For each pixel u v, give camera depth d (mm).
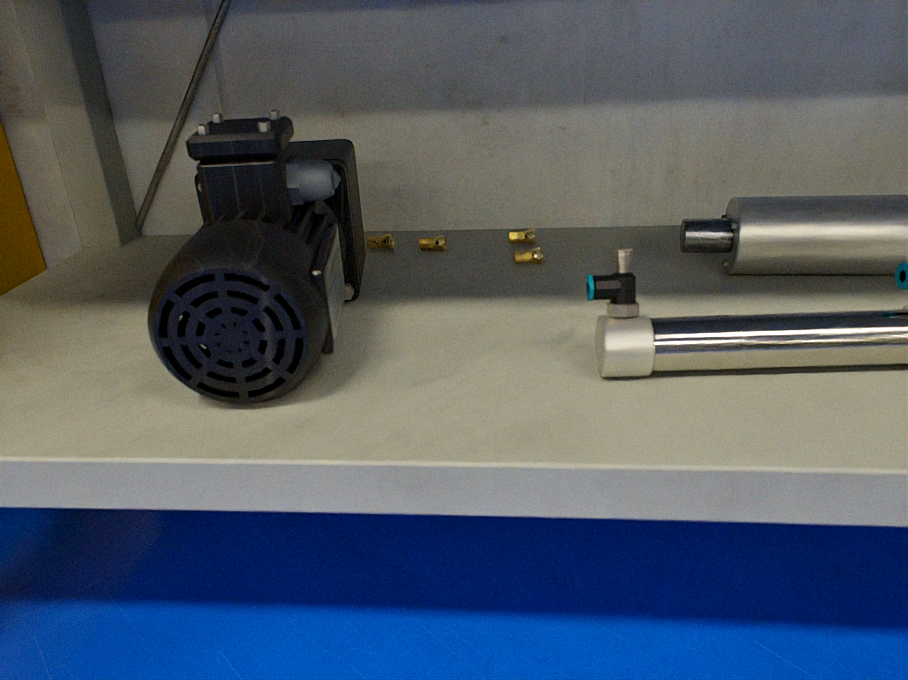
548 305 456
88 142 576
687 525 505
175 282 323
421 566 481
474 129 579
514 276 505
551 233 589
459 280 503
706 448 309
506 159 587
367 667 412
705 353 353
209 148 359
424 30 552
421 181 601
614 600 447
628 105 561
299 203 390
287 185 380
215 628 443
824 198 462
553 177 589
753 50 538
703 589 452
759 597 445
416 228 618
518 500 313
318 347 347
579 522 513
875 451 302
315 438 331
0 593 480
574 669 404
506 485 310
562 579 465
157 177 612
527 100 566
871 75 538
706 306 443
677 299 455
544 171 588
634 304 358
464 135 582
